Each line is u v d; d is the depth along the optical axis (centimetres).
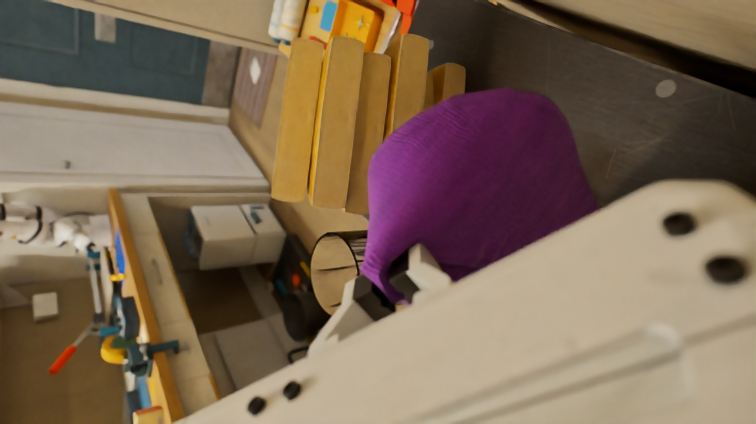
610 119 30.5
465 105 17.1
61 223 178.4
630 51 48.7
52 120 230.8
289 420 11.5
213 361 208.0
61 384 176.5
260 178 258.8
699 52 28.6
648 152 28.7
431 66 43.7
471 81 39.9
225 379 202.0
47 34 224.2
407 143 17.3
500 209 18.4
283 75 237.5
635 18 25.7
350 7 84.9
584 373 7.7
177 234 235.0
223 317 235.6
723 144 25.6
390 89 35.5
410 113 35.6
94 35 235.0
